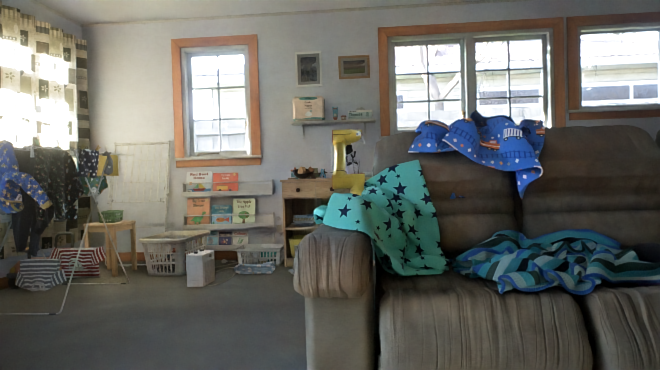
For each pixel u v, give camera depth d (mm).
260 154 4554
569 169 1686
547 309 1240
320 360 1314
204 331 2459
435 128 1784
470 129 1746
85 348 2259
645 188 1718
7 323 2706
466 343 1214
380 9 4446
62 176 2962
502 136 1766
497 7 4356
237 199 4590
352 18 4470
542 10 4323
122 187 4697
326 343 1312
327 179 4072
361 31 4466
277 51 4537
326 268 1244
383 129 4449
